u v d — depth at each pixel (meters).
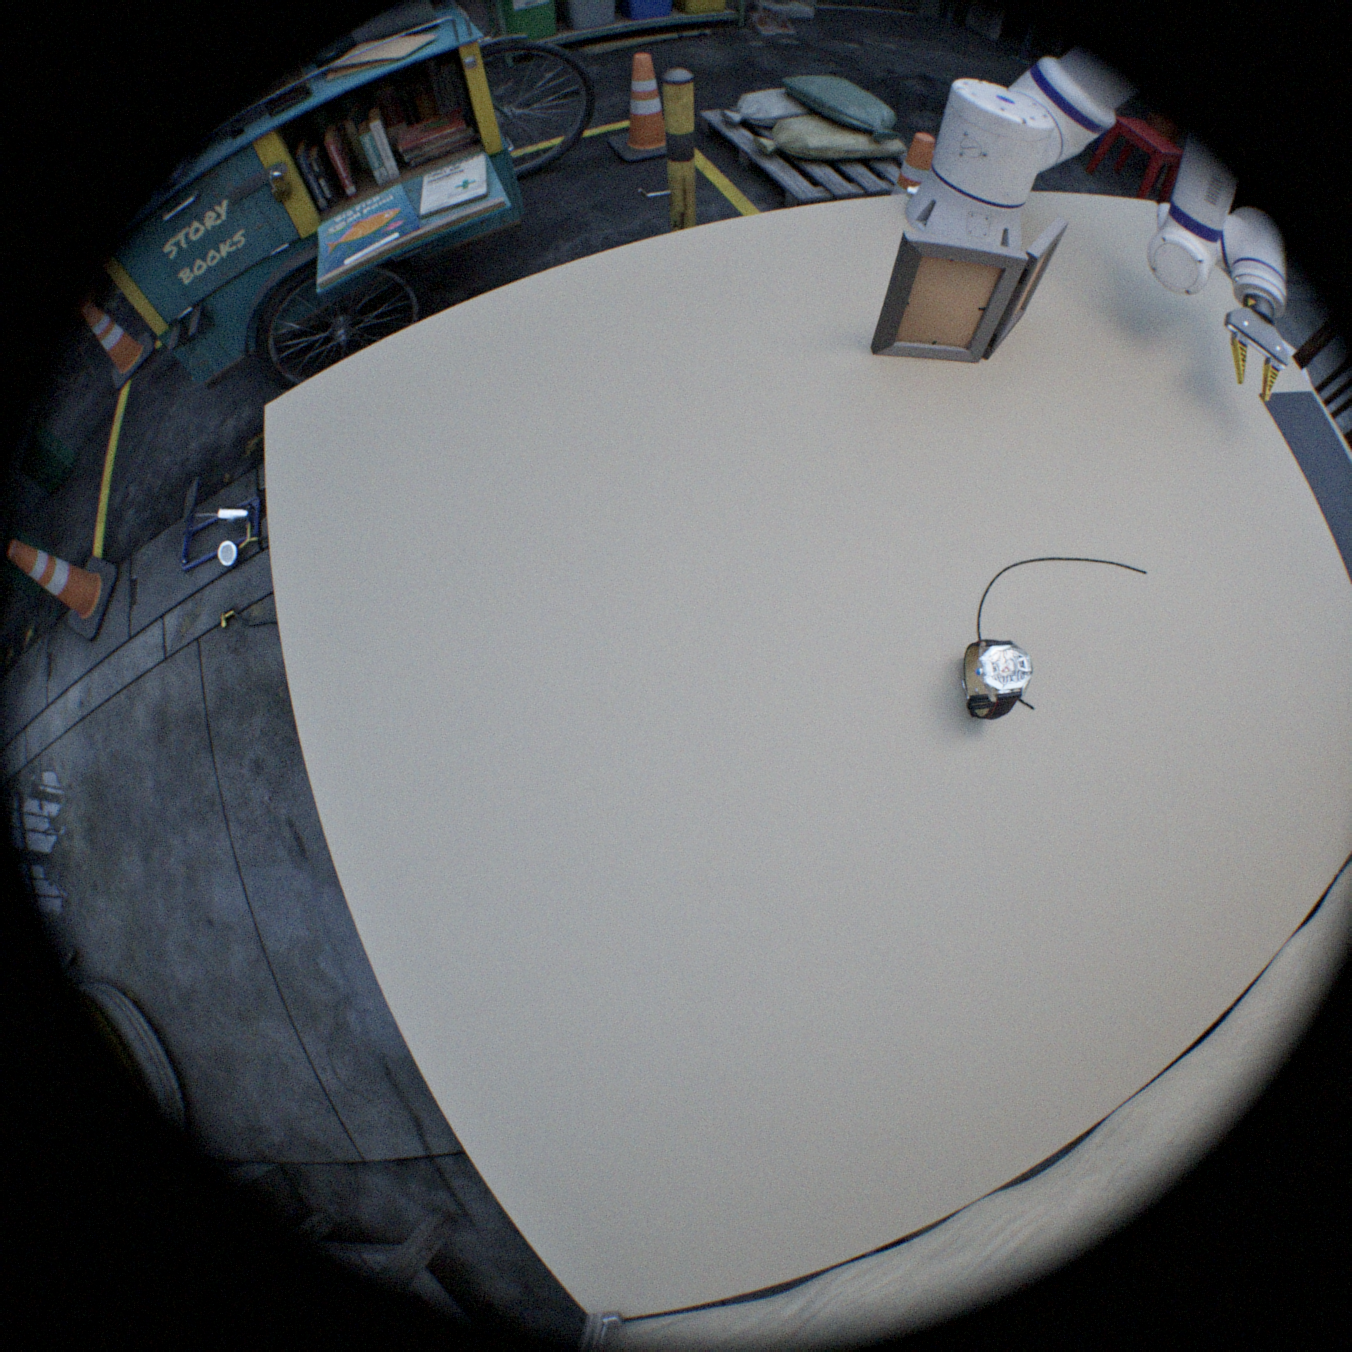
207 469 1.542
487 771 0.596
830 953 0.545
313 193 1.012
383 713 0.612
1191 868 0.550
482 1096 0.500
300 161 0.904
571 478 0.684
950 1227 0.427
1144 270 0.836
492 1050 0.516
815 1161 0.479
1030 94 0.582
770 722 0.608
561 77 2.247
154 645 1.377
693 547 0.659
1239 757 0.583
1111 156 2.166
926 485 0.680
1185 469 0.699
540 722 0.609
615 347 0.739
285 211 0.967
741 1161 0.481
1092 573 0.651
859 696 0.614
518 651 0.629
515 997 0.533
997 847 0.569
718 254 0.792
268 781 1.275
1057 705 0.608
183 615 1.401
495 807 0.586
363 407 0.726
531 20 2.101
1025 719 0.605
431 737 0.605
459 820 0.582
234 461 1.543
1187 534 0.669
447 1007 0.528
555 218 1.795
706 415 0.706
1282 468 0.712
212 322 1.120
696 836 0.579
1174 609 0.638
